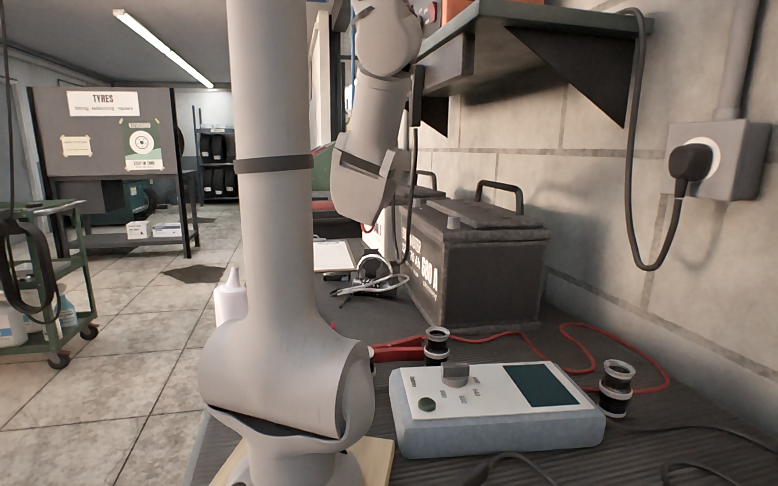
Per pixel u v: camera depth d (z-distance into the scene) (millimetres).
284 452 252
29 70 4972
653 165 516
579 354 532
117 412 1664
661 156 504
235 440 372
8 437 1498
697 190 417
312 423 237
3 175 4524
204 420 405
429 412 352
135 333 2397
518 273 581
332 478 283
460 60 506
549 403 363
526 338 570
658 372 486
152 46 5020
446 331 483
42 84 5244
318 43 3941
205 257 4115
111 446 1468
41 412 1650
